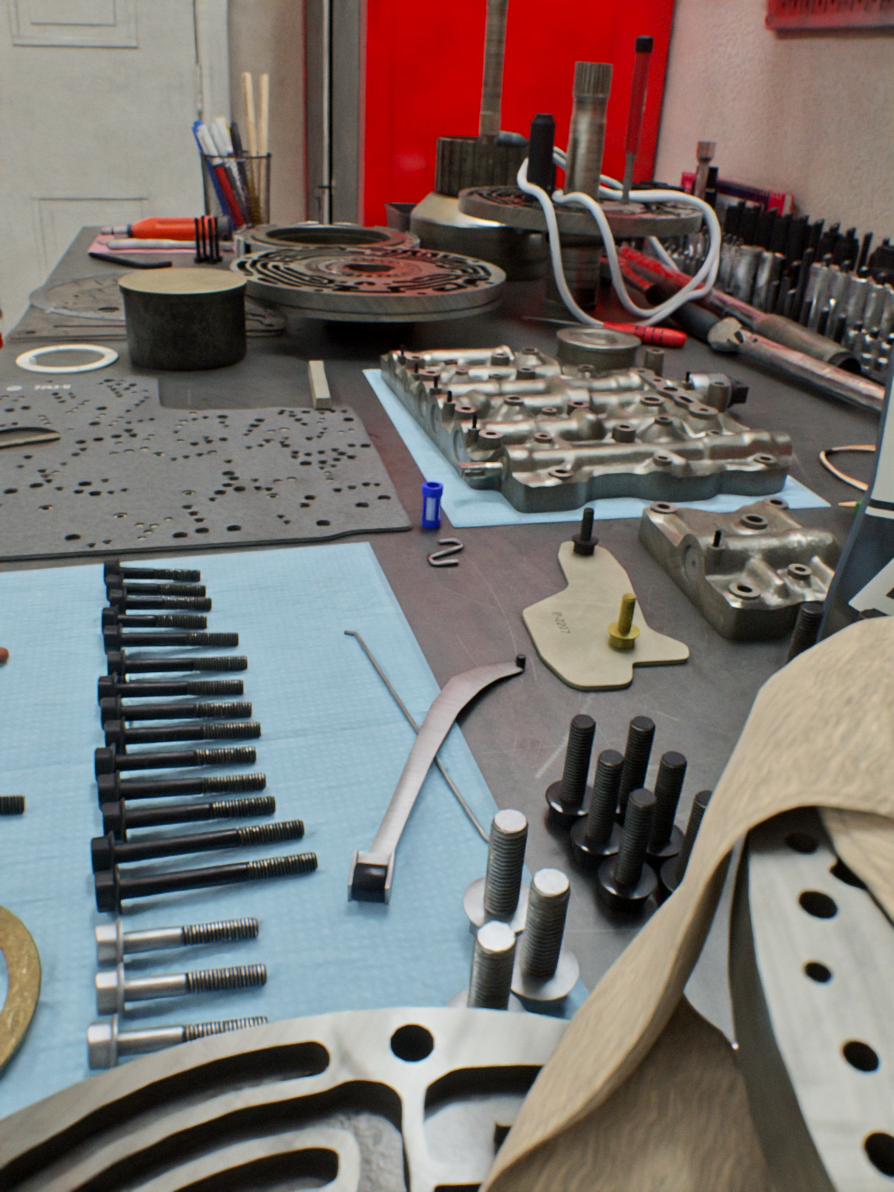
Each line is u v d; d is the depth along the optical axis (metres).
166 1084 0.163
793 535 0.436
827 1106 0.108
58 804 0.294
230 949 0.249
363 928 0.258
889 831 0.147
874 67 0.970
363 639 0.389
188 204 2.169
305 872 0.275
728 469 0.541
